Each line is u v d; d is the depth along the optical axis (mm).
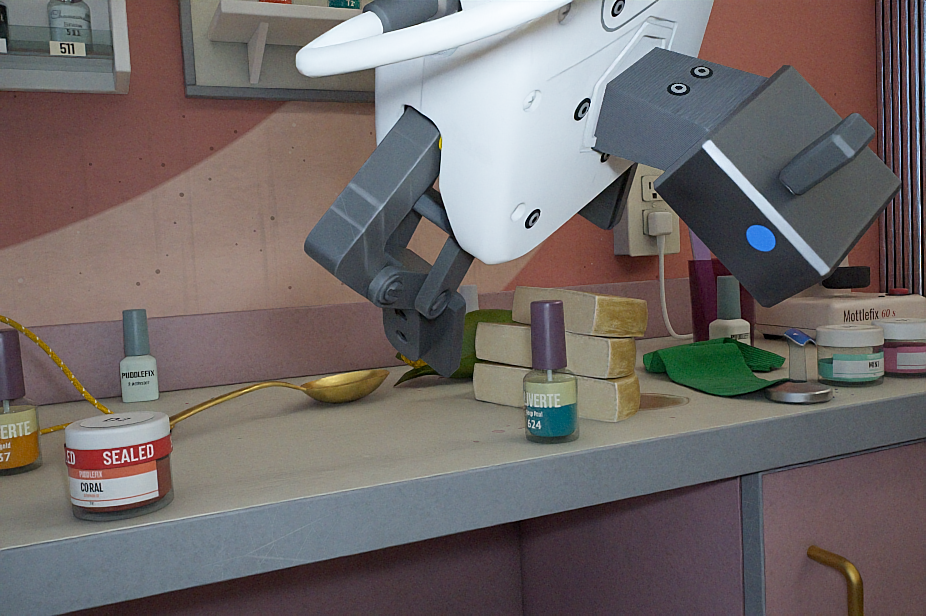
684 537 593
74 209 728
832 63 1096
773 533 526
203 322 754
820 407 530
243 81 769
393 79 195
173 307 766
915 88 1080
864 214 186
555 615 785
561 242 935
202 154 770
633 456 463
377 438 507
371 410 601
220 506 381
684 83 197
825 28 1088
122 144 742
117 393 727
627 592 667
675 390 618
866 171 192
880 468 564
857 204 186
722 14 1016
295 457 469
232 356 766
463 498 421
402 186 195
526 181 198
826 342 601
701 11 222
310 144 812
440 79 182
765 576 525
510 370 587
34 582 341
